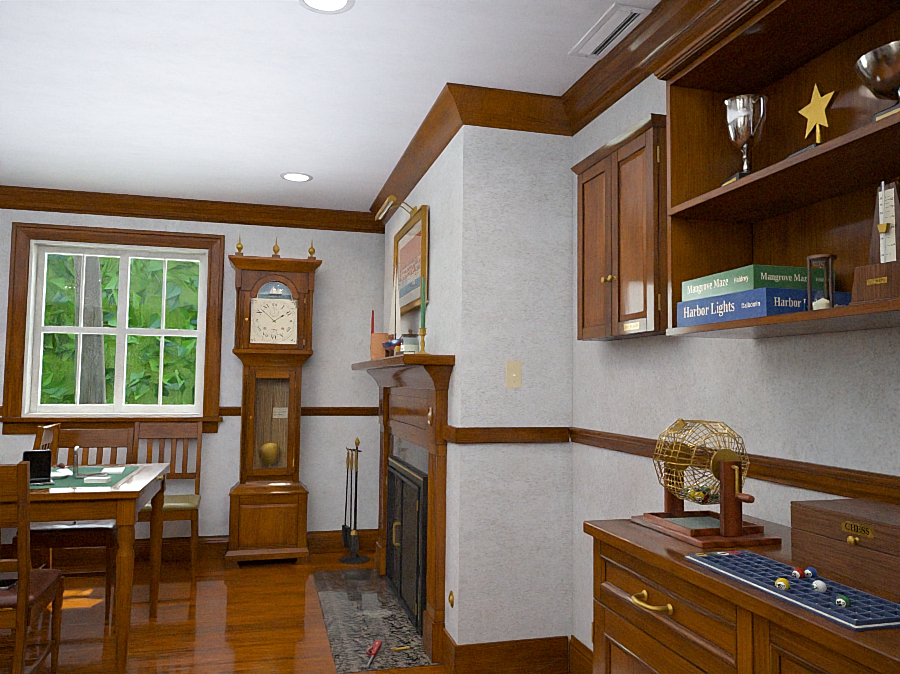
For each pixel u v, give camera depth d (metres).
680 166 1.876
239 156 3.854
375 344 4.117
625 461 2.579
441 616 3.049
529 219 3.033
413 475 3.582
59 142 3.658
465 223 2.957
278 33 2.482
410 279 3.870
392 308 3.953
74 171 4.169
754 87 1.891
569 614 2.973
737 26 1.608
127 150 3.774
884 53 1.256
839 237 1.629
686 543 1.534
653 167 2.224
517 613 2.915
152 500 3.634
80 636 3.295
